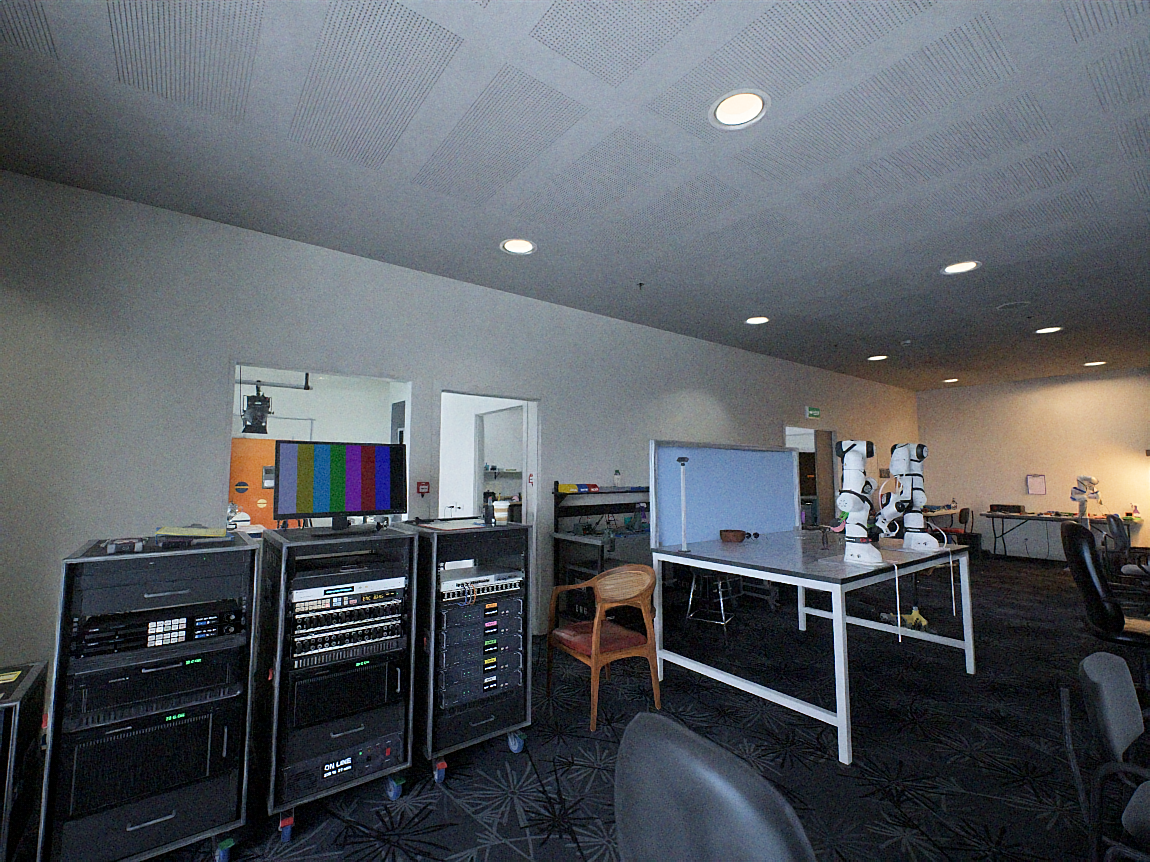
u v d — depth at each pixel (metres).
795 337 6.047
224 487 3.175
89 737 1.648
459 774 2.419
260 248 3.394
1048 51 1.933
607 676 3.495
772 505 4.488
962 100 2.188
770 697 2.803
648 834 0.799
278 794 1.973
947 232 3.394
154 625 1.785
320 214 3.165
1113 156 2.575
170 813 1.779
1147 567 4.941
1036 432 8.638
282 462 2.229
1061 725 2.894
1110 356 7.020
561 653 4.031
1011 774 2.424
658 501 3.639
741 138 2.439
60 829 1.618
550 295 4.615
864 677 3.567
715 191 2.901
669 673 3.633
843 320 5.367
